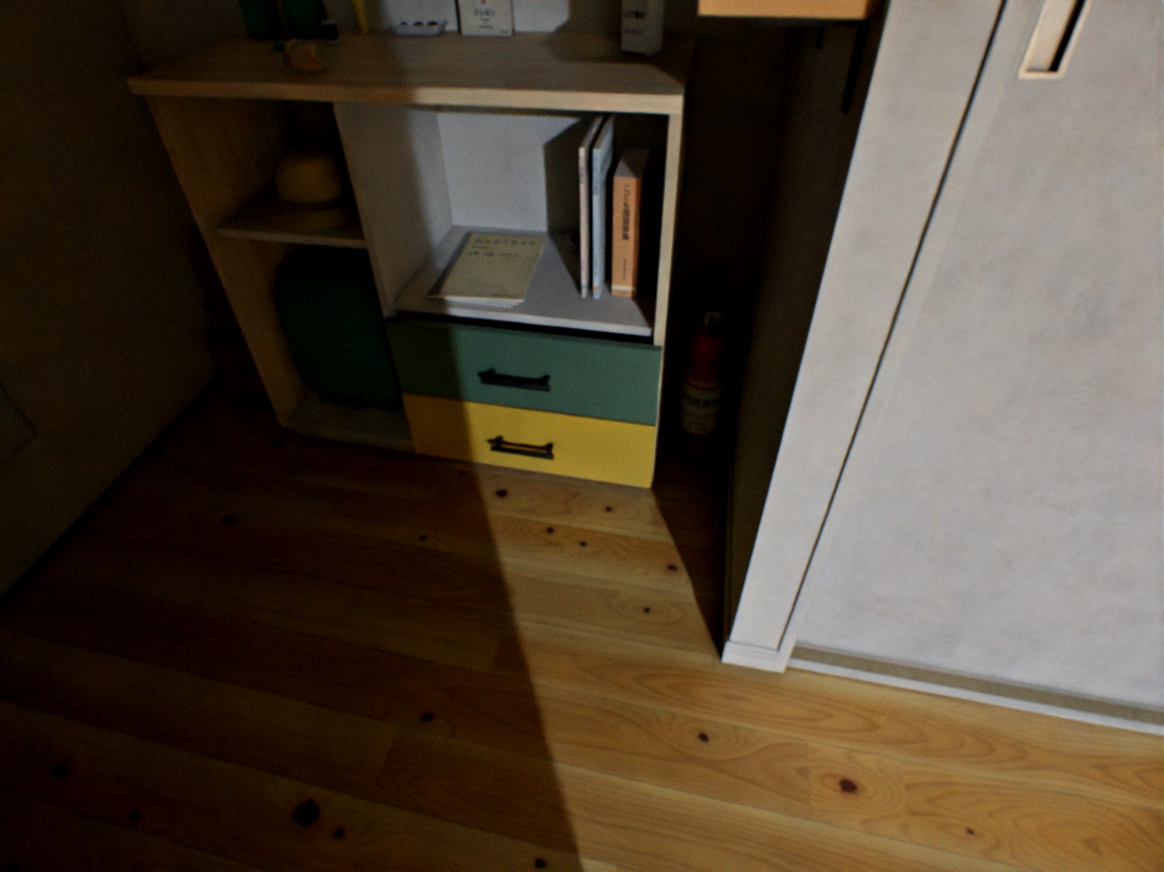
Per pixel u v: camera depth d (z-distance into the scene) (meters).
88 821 0.891
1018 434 0.715
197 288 1.551
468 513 1.298
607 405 1.154
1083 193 0.549
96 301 1.289
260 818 0.889
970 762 0.914
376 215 1.067
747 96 1.119
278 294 1.287
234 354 1.477
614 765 0.929
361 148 0.996
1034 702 0.972
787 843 0.847
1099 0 0.466
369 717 0.998
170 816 0.893
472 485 1.356
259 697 1.021
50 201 1.174
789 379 0.730
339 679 1.040
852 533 0.873
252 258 1.256
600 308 1.128
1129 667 0.917
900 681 1.005
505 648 1.074
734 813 0.877
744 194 1.228
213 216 1.142
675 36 1.067
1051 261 0.591
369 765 0.939
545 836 0.863
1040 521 0.786
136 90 0.965
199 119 1.085
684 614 1.112
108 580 1.197
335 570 1.202
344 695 1.020
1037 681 0.985
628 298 1.150
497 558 1.213
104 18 1.236
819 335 0.638
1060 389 0.669
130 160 1.329
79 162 1.221
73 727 0.991
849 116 0.557
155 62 1.329
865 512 0.843
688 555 1.205
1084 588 0.840
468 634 1.096
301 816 0.890
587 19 1.100
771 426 0.831
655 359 1.067
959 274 0.618
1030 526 0.795
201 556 1.234
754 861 0.833
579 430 1.209
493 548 1.231
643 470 1.237
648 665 1.044
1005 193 0.564
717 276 1.239
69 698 1.026
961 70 0.472
